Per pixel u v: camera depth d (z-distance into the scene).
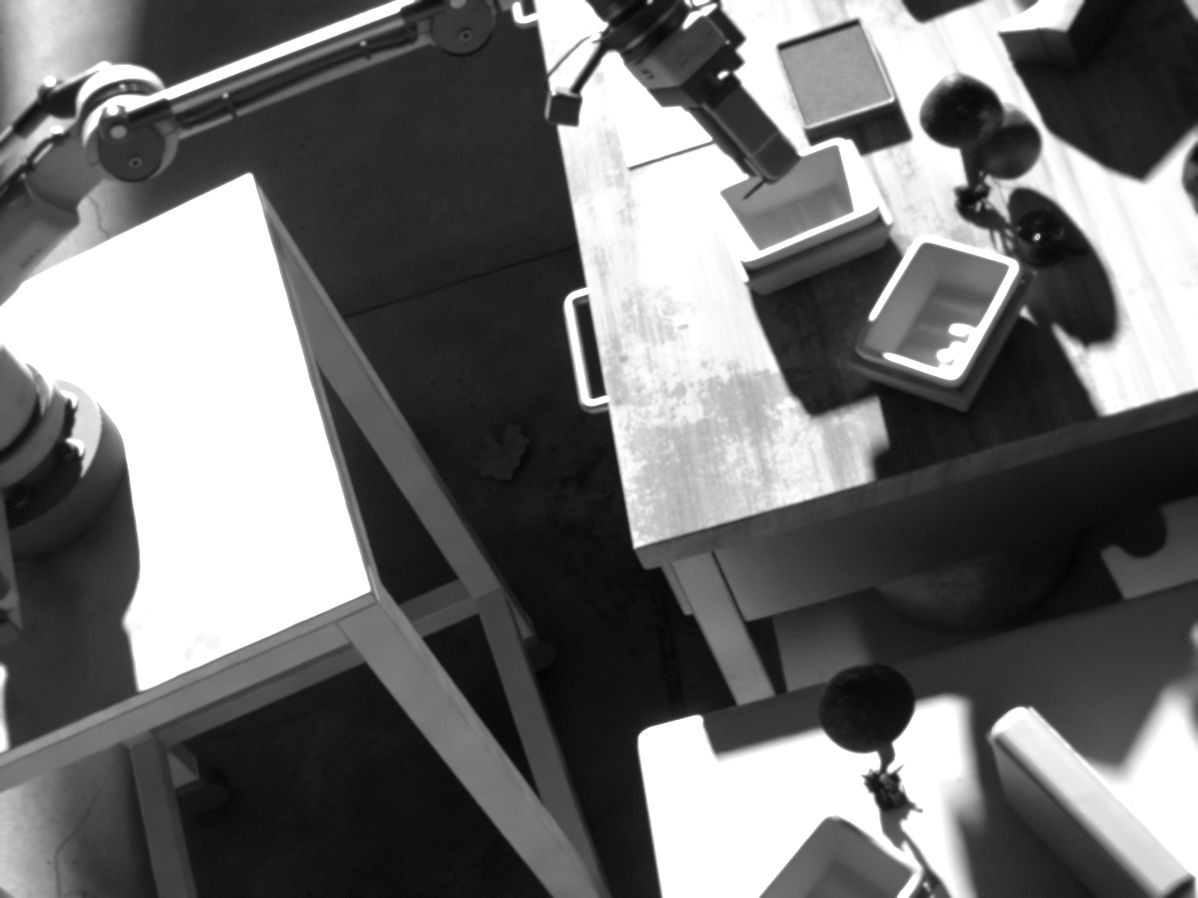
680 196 1.610
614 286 1.580
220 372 1.666
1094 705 1.319
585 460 2.640
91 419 1.622
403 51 1.405
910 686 1.248
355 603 1.497
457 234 2.944
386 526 2.689
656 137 1.652
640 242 1.596
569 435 2.671
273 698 2.365
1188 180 1.417
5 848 2.604
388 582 2.637
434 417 2.765
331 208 3.063
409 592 2.617
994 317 1.385
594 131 1.682
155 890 2.493
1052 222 1.440
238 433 1.622
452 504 2.188
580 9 1.774
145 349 1.712
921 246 1.441
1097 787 1.173
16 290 1.471
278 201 3.112
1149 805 1.267
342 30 1.337
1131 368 1.382
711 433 1.472
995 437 1.389
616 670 2.450
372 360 2.861
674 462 1.468
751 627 1.604
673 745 1.410
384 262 2.961
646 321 1.550
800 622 2.033
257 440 1.611
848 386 1.454
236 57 3.350
